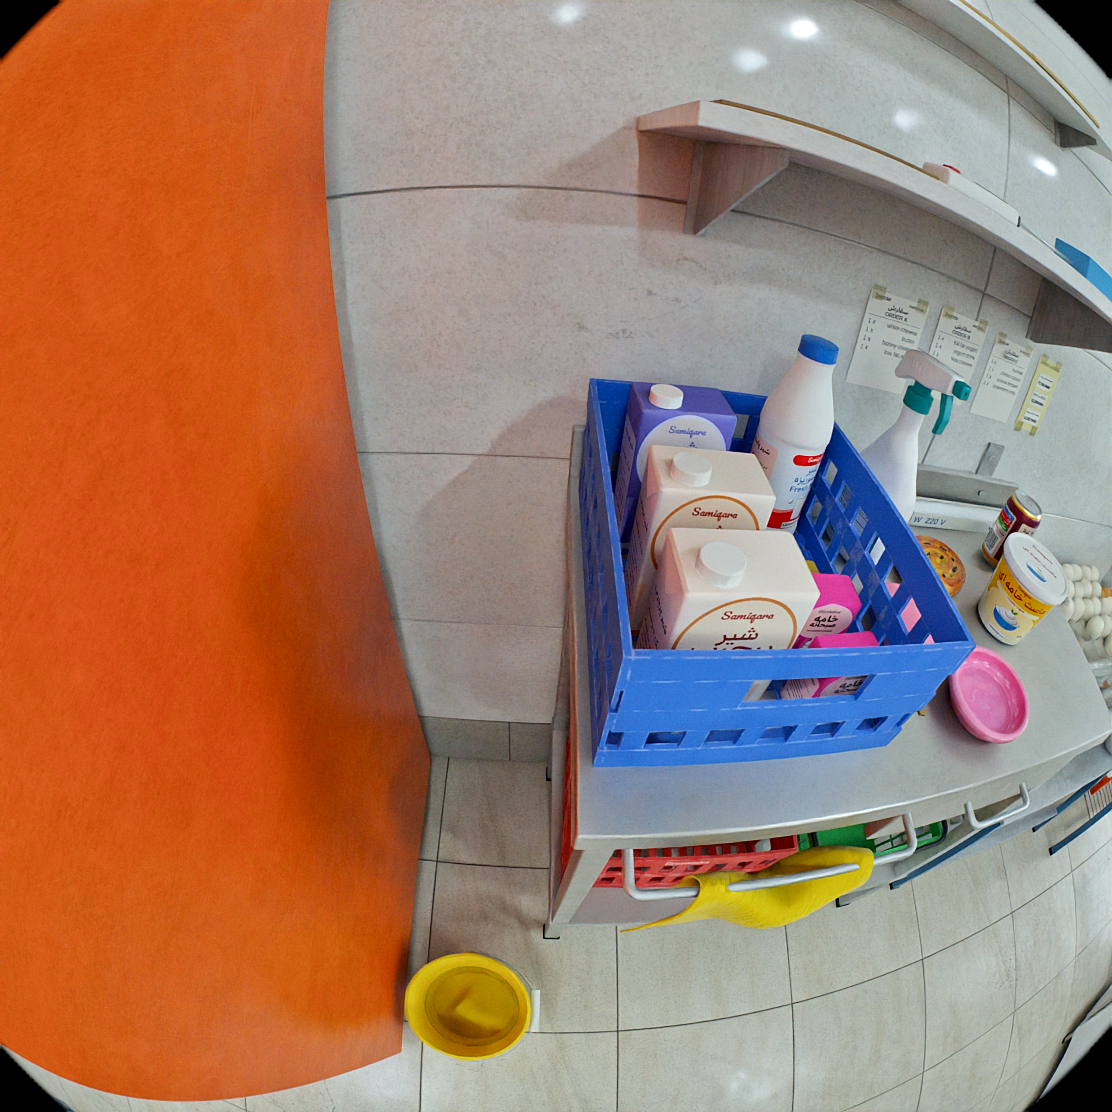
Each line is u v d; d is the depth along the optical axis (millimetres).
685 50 341
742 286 522
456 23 324
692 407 479
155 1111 311
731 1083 666
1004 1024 509
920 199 268
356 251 500
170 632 275
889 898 969
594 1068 726
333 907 512
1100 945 483
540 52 353
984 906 873
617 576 351
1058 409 562
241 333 330
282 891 392
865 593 475
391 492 728
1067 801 886
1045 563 460
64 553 180
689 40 331
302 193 370
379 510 750
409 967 885
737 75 354
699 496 385
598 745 390
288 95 285
